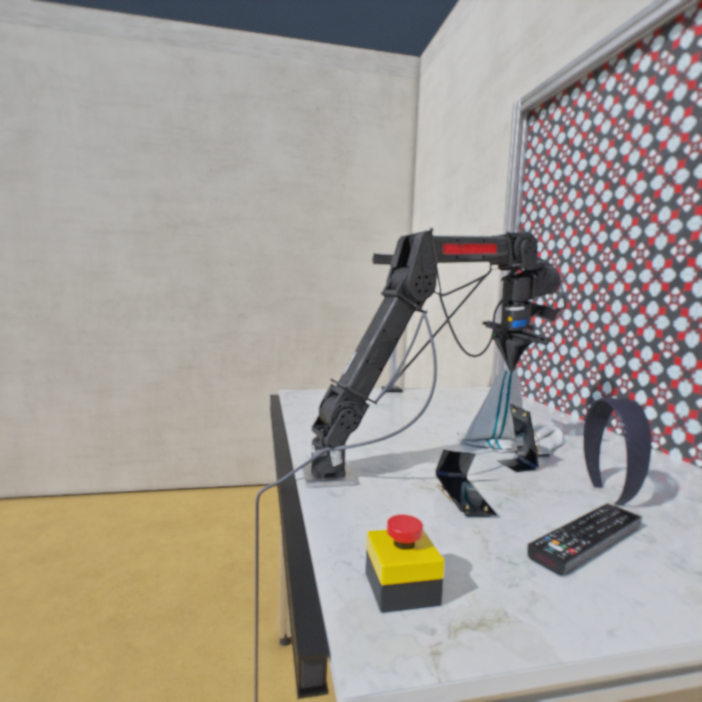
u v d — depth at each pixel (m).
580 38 1.280
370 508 0.672
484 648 0.412
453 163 2.130
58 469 2.515
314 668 0.409
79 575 1.860
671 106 0.949
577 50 1.292
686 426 0.913
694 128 0.899
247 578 1.878
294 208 2.565
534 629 0.438
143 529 2.227
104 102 2.302
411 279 0.747
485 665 0.393
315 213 2.592
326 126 2.535
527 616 0.455
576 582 0.513
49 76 2.239
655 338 0.985
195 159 2.425
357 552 0.557
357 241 2.664
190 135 2.403
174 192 2.428
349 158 2.586
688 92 0.912
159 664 1.436
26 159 2.270
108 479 2.577
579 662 0.402
